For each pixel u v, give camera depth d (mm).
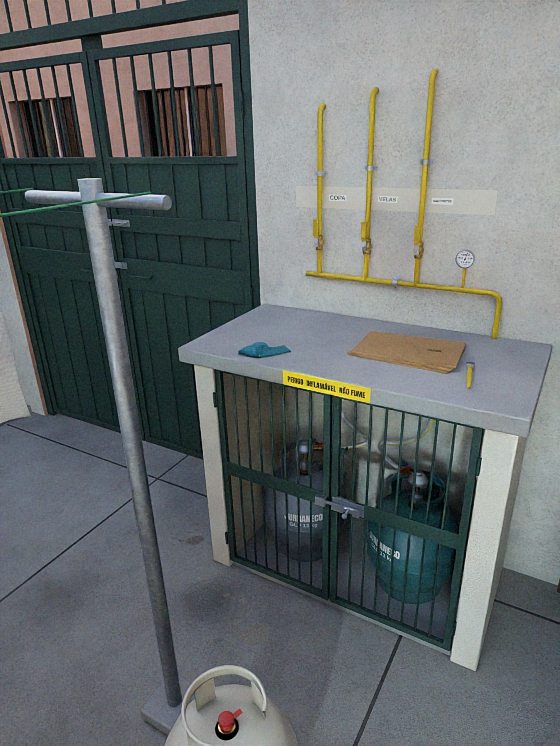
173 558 2399
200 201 2422
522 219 1765
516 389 1548
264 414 2359
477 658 1831
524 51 1596
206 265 2546
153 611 1555
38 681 1872
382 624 2027
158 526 2599
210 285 2564
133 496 1387
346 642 1980
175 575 2306
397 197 1940
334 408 1741
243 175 2255
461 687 1808
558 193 1687
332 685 1828
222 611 2125
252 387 2224
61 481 2963
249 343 1948
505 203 1772
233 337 2011
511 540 2227
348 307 2205
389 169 1918
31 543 2514
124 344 1223
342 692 1804
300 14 1874
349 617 2081
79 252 2955
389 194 1951
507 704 1751
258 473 2032
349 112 1915
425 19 1692
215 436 2074
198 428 2993
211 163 2312
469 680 1830
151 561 1472
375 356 1765
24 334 3438
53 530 2594
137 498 1383
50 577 2316
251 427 2279
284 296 2341
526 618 2054
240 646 1977
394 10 1726
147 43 2251
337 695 1795
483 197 1798
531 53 1590
